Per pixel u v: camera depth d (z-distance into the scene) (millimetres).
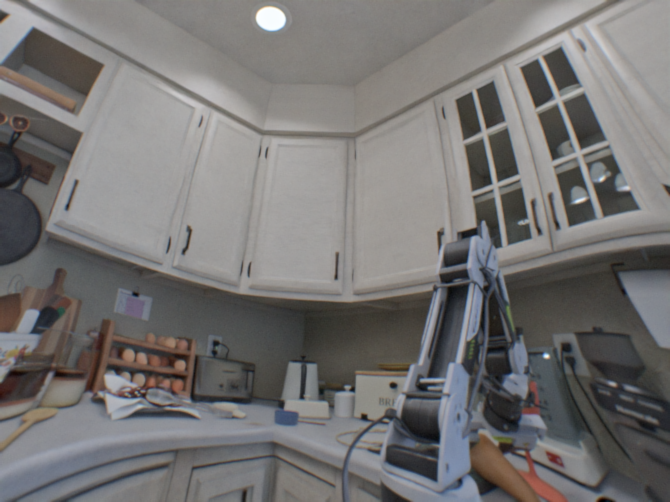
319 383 1451
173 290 1429
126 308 1248
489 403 544
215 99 1558
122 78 1266
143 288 1339
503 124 1082
